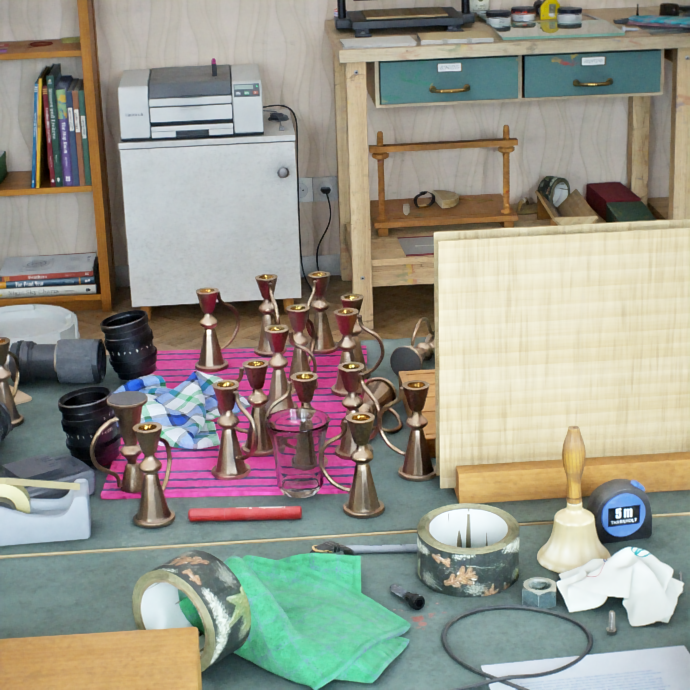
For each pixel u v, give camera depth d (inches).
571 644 66.50
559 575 70.82
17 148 213.90
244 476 82.93
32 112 212.56
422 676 64.54
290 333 90.16
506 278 76.71
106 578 73.41
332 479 79.08
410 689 63.65
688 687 63.00
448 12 201.40
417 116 216.54
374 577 72.66
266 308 99.67
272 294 98.91
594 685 63.39
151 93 196.06
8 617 70.23
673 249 76.82
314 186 218.13
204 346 97.97
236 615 64.28
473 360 78.12
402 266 198.36
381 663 64.48
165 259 201.84
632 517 74.69
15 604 71.33
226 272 202.95
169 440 86.82
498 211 209.64
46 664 60.51
